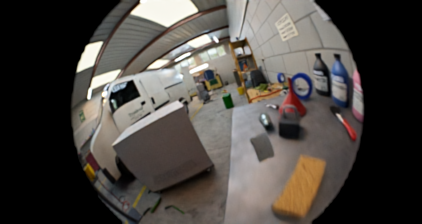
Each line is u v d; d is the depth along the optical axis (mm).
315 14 131
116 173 917
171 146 971
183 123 996
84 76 889
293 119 222
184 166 1064
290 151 191
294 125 209
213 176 1184
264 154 211
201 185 1084
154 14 1386
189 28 3175
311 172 96
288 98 310
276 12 485
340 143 100
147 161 864
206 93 5030
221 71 7632
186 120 1005
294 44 554
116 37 1180
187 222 573
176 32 3109
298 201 68
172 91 3403
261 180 163
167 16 1777
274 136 263
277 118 333
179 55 6578
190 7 1762
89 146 1588
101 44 819
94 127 2280
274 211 88
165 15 1683
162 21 1909
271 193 126
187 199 899
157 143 902
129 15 813
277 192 122
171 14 1767
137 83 2034
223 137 1954
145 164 854
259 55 1717
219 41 6500
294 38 507
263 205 110
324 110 231
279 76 995
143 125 857
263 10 648
